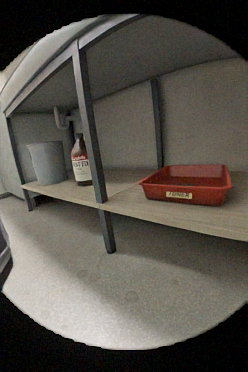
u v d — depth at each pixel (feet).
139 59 1.883
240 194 1.465
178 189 1.403
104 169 4.139
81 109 1.467
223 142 2.396
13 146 3.218
